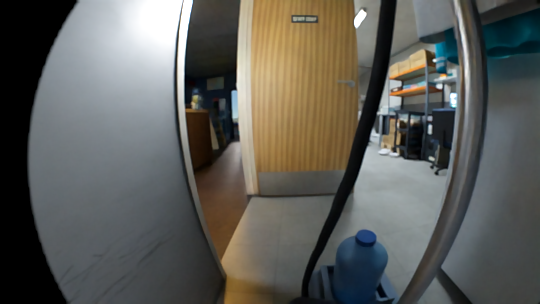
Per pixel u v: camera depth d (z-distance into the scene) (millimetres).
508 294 182
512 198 268
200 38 2744
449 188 128
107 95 156
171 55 313
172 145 366
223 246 778
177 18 290
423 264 149
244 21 1035
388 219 1016
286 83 1174
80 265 73
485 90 86
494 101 318
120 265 154
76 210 95
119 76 173
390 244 781
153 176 291
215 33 2698
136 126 238
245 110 1239
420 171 1979
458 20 82
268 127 1253
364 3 1748
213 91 5793
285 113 1234
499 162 323
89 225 115
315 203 1293
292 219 1075
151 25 212
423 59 2210
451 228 123
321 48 1115
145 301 176
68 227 73
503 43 157
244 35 1072
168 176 346
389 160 2599
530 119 203
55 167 64
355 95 1228
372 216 1071
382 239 830
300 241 859
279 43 1084
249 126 1287
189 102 5383
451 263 473
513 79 231
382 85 182
